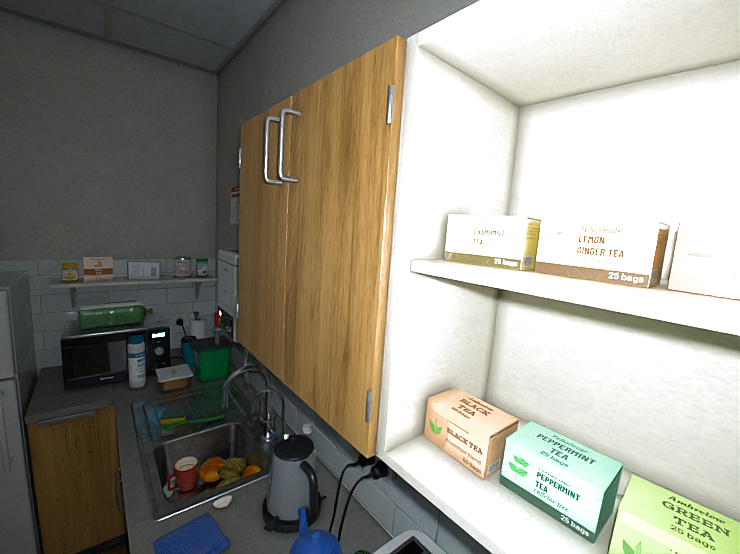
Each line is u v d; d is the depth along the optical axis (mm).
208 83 2088
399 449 522
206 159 2150
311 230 623
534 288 349
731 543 298
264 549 880
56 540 1486
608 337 519
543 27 372
